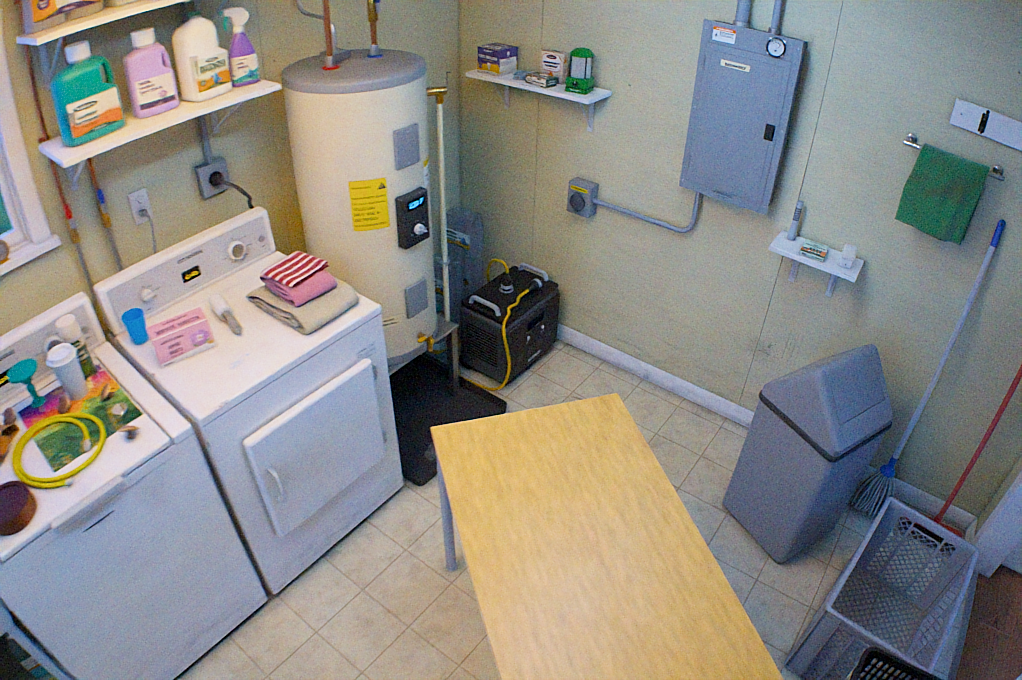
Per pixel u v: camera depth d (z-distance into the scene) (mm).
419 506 2531
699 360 2963
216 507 1758
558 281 3271
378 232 2234
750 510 2409
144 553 1576
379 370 2170
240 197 2292
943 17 1676
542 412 1959
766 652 1337
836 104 2050
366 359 2059
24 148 1525
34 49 1432
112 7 1462
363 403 2100
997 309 1998
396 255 2324
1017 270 1891
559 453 1826
